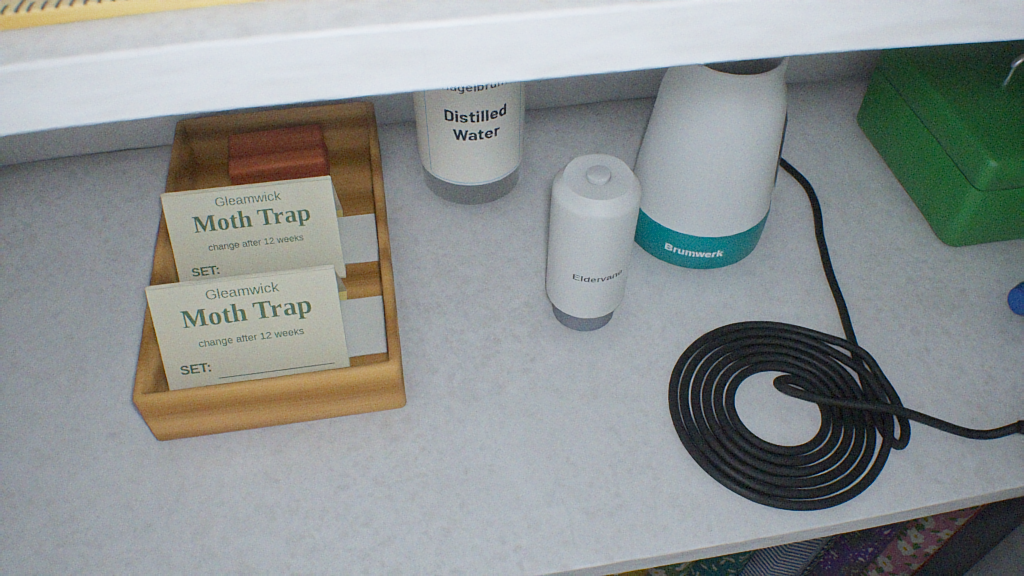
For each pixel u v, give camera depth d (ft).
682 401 1.626
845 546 3.032
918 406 1.640
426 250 1.927
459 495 1.509
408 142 2.195
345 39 0.583
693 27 0.624
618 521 1.476
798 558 2.751
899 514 1.500
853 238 1.958
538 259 1.909
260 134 2.007
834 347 1.740
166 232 1.763
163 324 1.584
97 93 0.580
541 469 1.545
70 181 2.088
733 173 1.690
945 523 2.803
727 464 1.533
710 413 1.606
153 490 1.511
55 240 1.946
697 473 1.541
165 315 1.579
